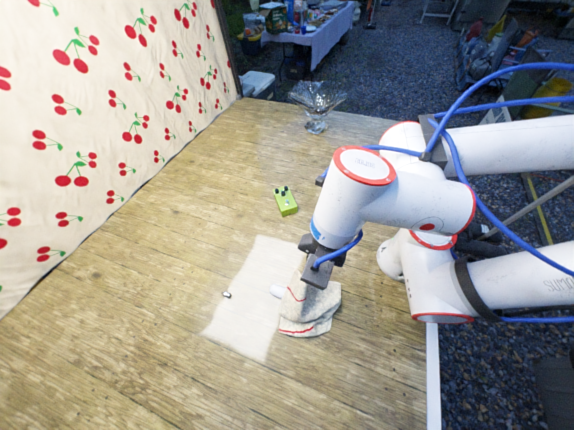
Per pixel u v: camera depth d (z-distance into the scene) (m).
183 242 0.736
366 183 0.218
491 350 1.265
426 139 0.297
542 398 1.113
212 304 0.611
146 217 0.806
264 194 0.863
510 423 1.078
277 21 2.695
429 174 0.262
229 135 1.122
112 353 0.544
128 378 0.512
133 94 0.782
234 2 7.925
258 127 1.162
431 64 3.922
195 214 0.809
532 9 6.140
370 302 0.604
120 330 0.575
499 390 1.154
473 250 1.584
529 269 0.326
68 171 0.658
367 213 0.252
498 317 0.369
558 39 4.607
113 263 0.695
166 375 0.514
